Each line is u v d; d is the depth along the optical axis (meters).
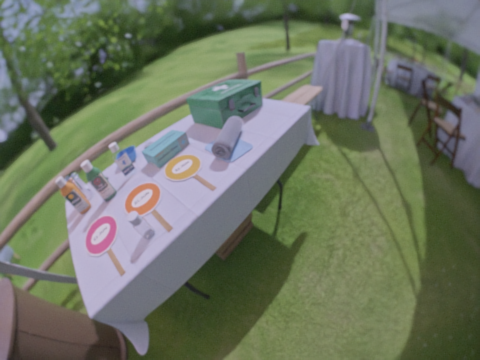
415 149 1.410
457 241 0.580
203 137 0.745
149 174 0.615
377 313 0.581
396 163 1.333
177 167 0.607
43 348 0.211
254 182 0.619
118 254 0.379
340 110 2.099
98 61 15.988
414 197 1.011
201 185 0.520
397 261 0.742
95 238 0.422
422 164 1.226
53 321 0.350
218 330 0.734
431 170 1.134
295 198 1.309
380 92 2.890
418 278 0.598
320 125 2.039
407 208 0.970
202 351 0.650
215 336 0.709
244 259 1.032
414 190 1.056
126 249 0.389
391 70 3.070
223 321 0.770
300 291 0.818
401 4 1.951
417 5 1.519
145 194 0.530
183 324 0.773
